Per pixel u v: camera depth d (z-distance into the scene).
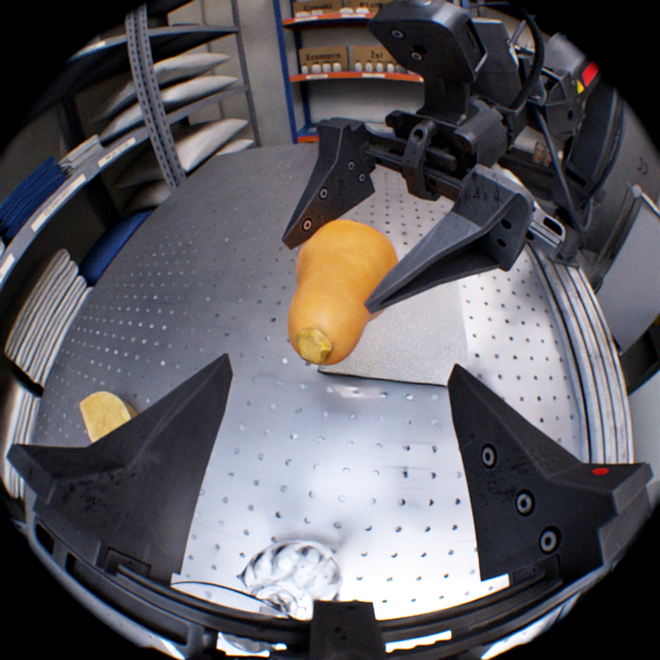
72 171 0.429
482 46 0.058
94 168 0.416
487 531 0.057
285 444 0.232
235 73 1.269
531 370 0.248
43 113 0.247
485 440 0.068
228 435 0.238
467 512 0.178
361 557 0.167
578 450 0.183
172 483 0.058
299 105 1.516
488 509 0.060
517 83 0.089
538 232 0.097
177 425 0.062
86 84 0.379
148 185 0.964
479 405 0.073
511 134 0.119
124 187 0.960
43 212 0.298
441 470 0.206
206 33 0.598
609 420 0.165
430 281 0.125
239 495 0.204
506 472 0.056
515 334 0.277
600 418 0.175
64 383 0.276
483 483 0.065
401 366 0.252
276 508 0.197
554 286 0.284
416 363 0.252
